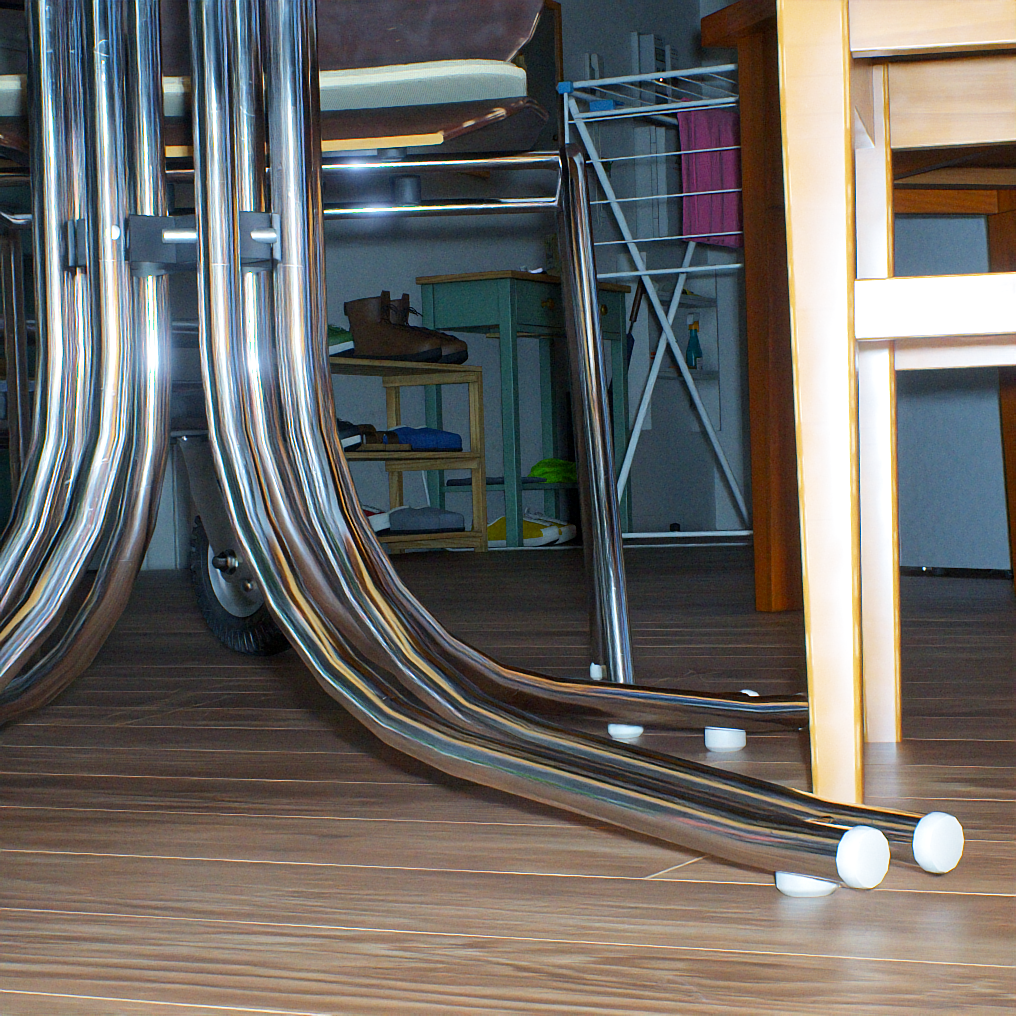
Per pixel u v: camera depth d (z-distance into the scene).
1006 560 4.093
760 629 2.914
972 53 1.592
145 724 1.926
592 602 2.200
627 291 7.998
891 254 1.609
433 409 7.441
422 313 7.451
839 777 1.243
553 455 8.108
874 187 1.607
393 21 2.170
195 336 2.684
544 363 8.112
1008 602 3.348
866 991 0.832
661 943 0.932
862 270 1.611
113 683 2.378
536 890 1.065
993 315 1.238
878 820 1.028
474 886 1.082
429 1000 0.841
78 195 1.342
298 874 1.133
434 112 1.752
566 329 2.123
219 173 1.252
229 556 2.666
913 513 4.372
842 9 1.237
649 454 8.889
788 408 3.279
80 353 1.341
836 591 1.242
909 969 0.867
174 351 6.346
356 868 1.145
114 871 1.160
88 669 2.592
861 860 0.974
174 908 1.049
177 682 2.364
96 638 1.426
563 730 1.161
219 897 1.074
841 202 1.238
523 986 0.860
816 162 1.240
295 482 1.390
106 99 1.253
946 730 1.682
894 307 1.245
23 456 2.154
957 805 1.297
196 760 1.646
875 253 1.609
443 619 3.384
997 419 4.104
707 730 1.597
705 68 4.635
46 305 1.288
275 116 1.287
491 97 1.840
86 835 1.290
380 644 1.240
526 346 8.075
